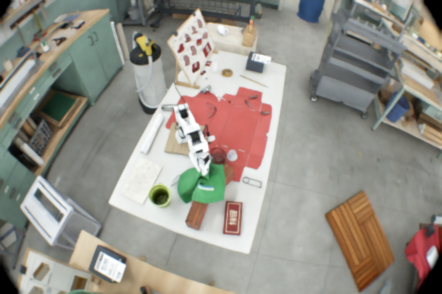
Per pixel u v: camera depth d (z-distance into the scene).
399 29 1.583
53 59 1.368
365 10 2.492
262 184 0.970
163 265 1.388
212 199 0.832
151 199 0.850
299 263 1.402
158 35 2.930
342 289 1.248
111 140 1.941
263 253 1.456
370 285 1.225
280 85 1.318
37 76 1.255
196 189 0.848
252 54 1.362
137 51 1.691
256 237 1.523
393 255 1.317
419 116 1.916
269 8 3.606
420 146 2.004
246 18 2.786
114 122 2.055
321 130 2.066
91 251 0.738
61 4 1.797
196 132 0.750
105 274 0.633
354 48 1.728
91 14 1.766
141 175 0.968
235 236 0.844
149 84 1.877
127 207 0.890
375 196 1.675
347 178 1.783
